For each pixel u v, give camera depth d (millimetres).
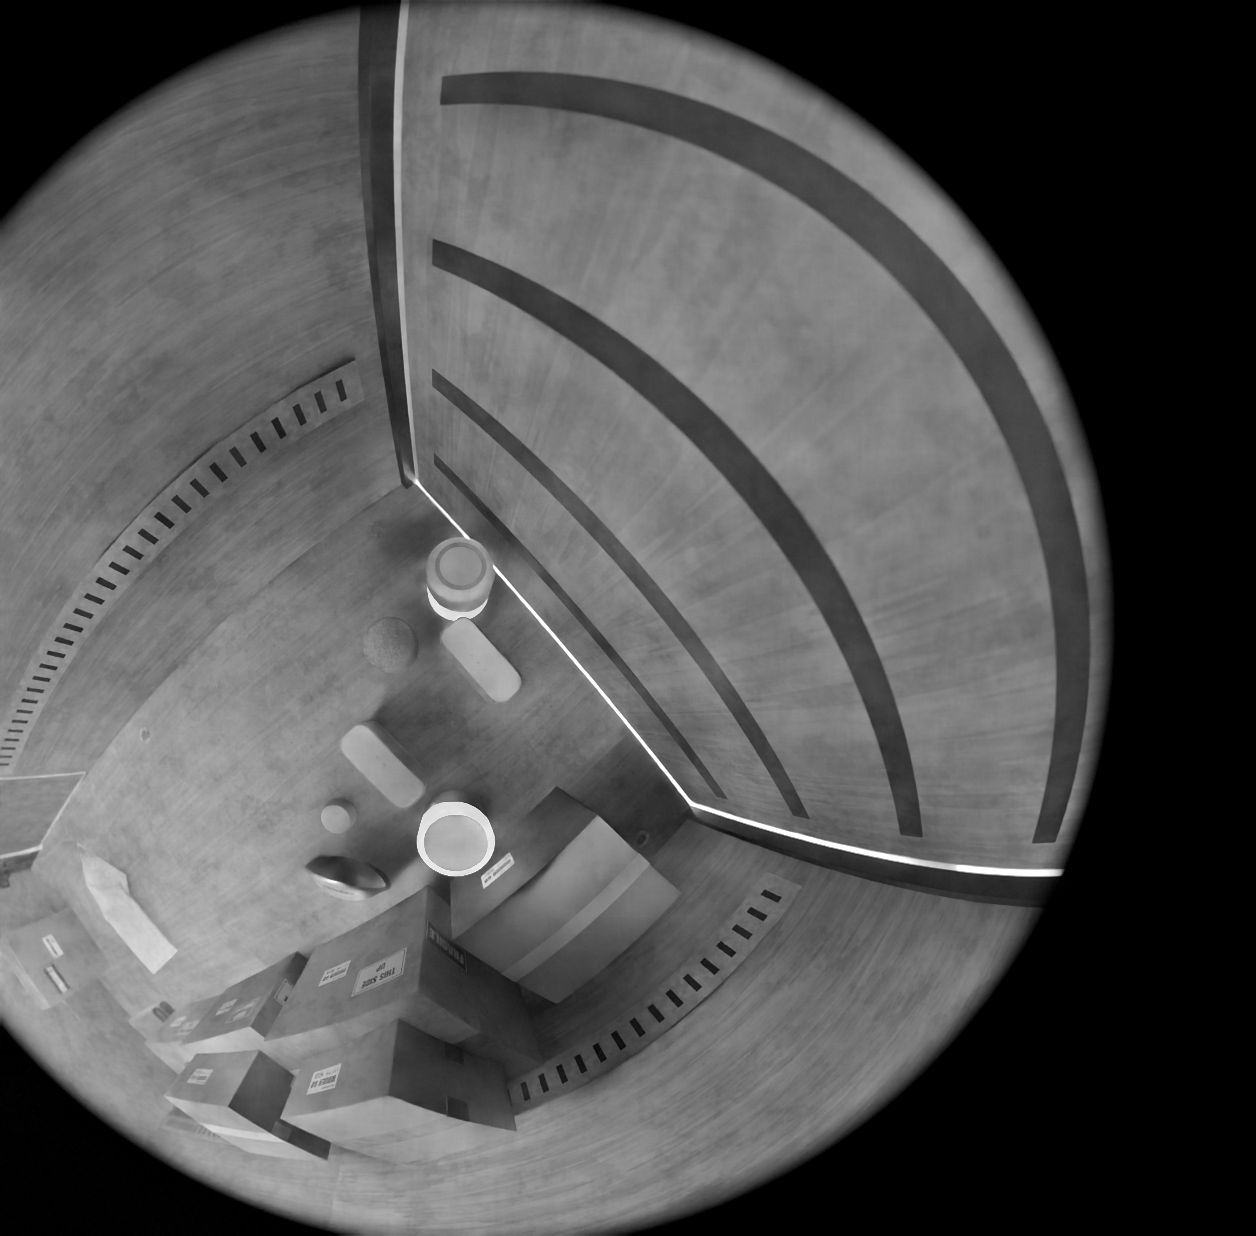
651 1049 296
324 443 727
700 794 862
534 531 740
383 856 848
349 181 219
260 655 940
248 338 379
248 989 546
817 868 418
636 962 566
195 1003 520
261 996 479
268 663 937
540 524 702
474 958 646
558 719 989
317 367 534
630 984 508
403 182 240
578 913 595
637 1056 295
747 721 513
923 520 133
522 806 922
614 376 333
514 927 578
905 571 170
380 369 647
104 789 733
